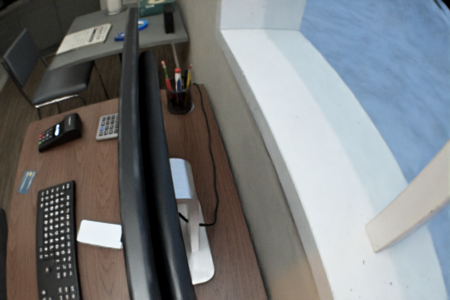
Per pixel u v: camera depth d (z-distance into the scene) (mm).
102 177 707
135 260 169
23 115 1851
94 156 741
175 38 1084
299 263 407
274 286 557
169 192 276
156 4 1179
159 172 284
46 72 1365
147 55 395
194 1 847
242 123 588
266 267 598
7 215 1390
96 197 676
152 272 174
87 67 1358
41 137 746
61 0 1773
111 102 856
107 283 569
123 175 199
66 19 2006
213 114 910
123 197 190
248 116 536
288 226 433
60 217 620
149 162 291
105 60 2206
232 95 622
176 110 811
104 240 611
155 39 1080
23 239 598
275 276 541
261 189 544
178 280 231
